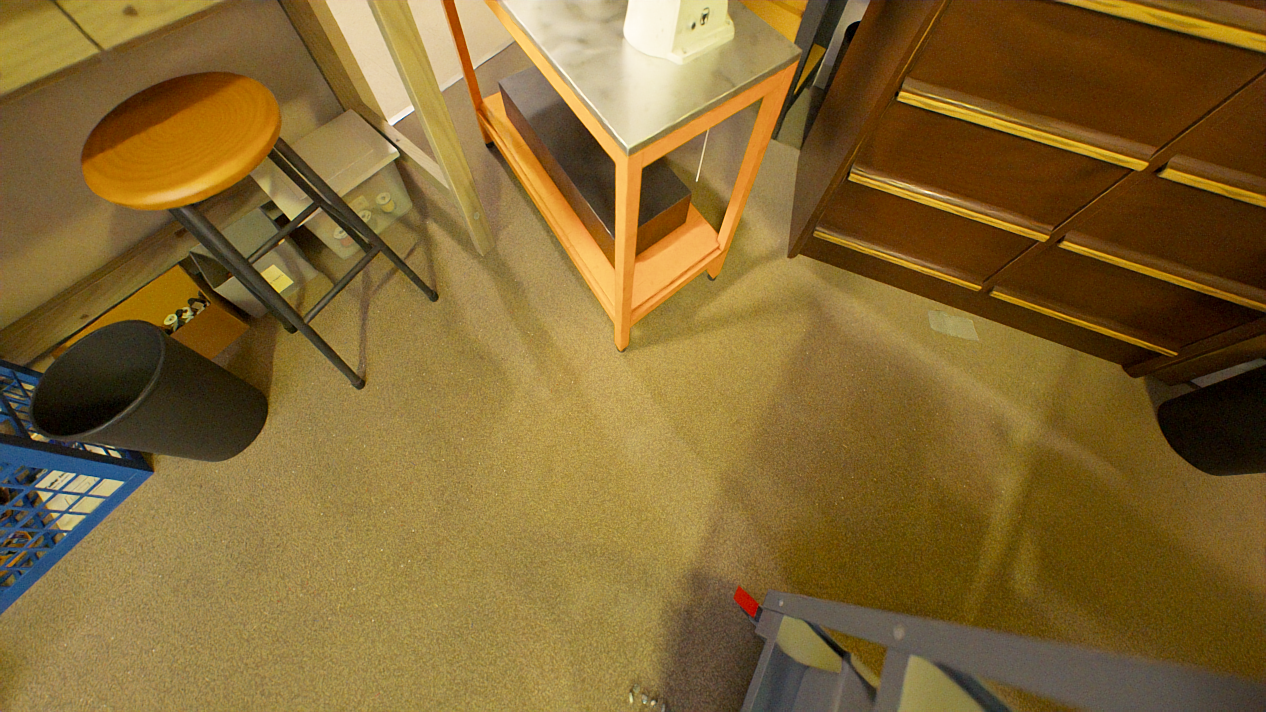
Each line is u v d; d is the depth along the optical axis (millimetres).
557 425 971
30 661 720
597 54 621
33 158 787
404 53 717
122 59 822
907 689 389
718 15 637
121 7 459
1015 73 727
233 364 988
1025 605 861
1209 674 197
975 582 875
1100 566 906
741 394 1037
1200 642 851
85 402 726
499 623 789
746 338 1113
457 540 848
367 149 1068
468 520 866
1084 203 851
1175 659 834
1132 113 712
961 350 1139
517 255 1190
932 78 777
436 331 1062
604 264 1008
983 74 745
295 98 1100
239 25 942
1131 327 1035
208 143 598
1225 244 817
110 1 451
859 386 1069
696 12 603
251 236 1065
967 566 888
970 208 937
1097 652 243
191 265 1074
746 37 671
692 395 1027
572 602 812
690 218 1096
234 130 613
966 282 1089
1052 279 1011
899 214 1023
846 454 984
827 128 1160
